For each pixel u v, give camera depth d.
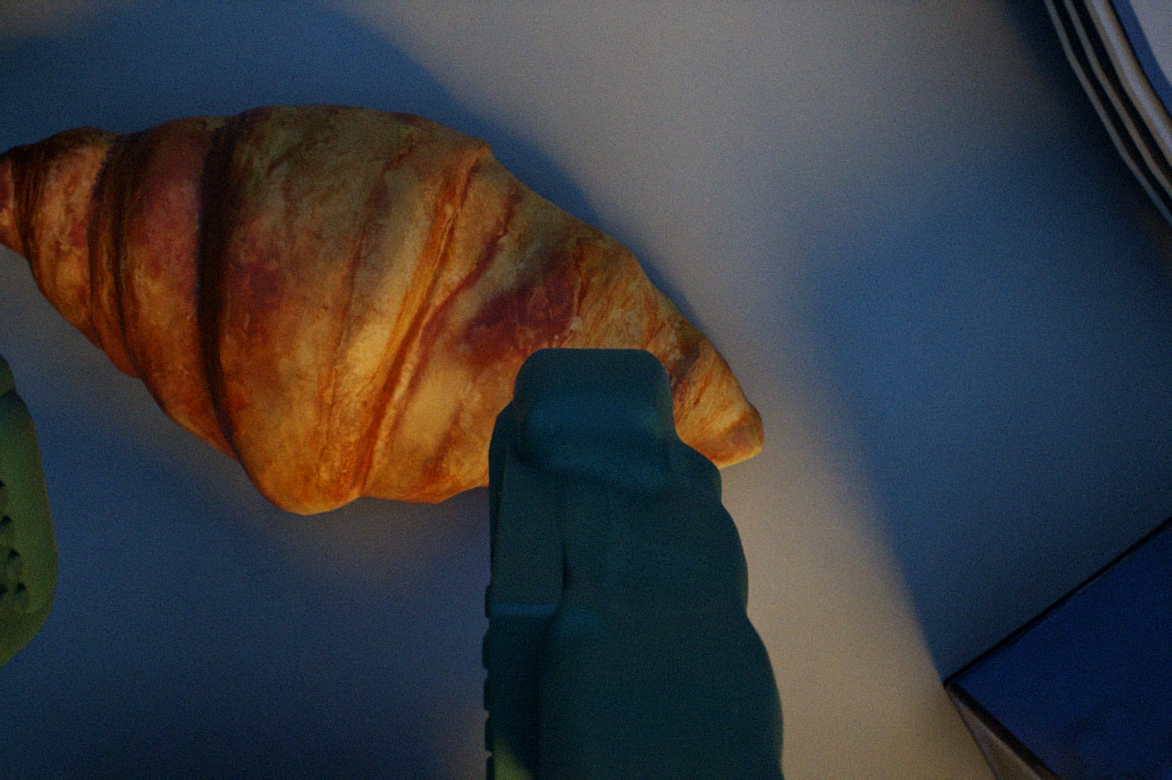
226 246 0.165
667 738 0.078
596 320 0.180
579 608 0.089
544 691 0.088
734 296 0.210
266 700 0.213
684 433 0.190
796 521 0.214
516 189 0.188
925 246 0.211
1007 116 0.209
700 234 0.208
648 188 0.207
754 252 0.209
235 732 0.213
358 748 0.214
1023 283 0.212
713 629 0.089
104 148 0.180
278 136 0.169
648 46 0.205
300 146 0.169
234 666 0.212
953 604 0.217
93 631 0.210
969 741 0.220
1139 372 0.215
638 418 0.111
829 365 0.212
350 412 0.172
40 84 0.200
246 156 0.168
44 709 0.211
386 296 0.167
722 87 0.206
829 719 0.218
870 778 0.220
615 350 0.119
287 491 0.180
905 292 0.211
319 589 0.211
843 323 0.211
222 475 0.208
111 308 0.179
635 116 0.206
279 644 0.212
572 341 0.178
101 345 0.187
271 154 0.167
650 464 0.112
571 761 0.077
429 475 0.182
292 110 0.174
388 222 0.167
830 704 0.218
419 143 0.175
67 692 0.211
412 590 0.212
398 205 0.168
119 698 0.211
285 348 0.165
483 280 0.177
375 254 0.166
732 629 0.089
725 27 0.205
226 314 0.165
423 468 0.181
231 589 0.210
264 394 0.168
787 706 0.217
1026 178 0.210
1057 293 0.213
